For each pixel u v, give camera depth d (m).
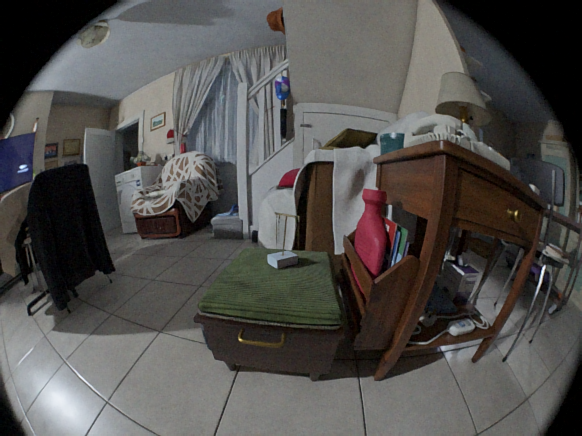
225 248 1.439
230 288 0.400
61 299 0.493
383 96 0.924
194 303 0.792
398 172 0.387
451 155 0.192
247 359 0.424
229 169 2.255
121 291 0.833
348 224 0.659
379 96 0.935
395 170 0.403
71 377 0.294
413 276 0.316
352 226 0.654
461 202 0.223
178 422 0.317
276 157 1.352
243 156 1.348
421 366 0.456
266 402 0.406
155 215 1.609
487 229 0.229
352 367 0.501
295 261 0.498
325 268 0.494
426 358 0.480
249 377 0.478
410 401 0.356
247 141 1.322
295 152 1.318
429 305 0.494
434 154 0.225
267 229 0.789
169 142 2.076
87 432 0.169
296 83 0.968
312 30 0.537
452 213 0.232
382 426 0.311
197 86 1.617
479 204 0.214
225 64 1.540
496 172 0.165
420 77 0.563
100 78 0.819
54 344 0.369
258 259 0.535
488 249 1.276
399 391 0.395
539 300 0.524
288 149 1.313
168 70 1.464
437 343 0.362
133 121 1.955
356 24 0.425
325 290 0.395
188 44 1.014
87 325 0.545
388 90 0.861
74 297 0.708
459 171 0.202
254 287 0.404
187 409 0.358
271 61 1.418
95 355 0.424
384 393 0.401
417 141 0.252
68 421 0.154
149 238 1.801
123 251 1.444
